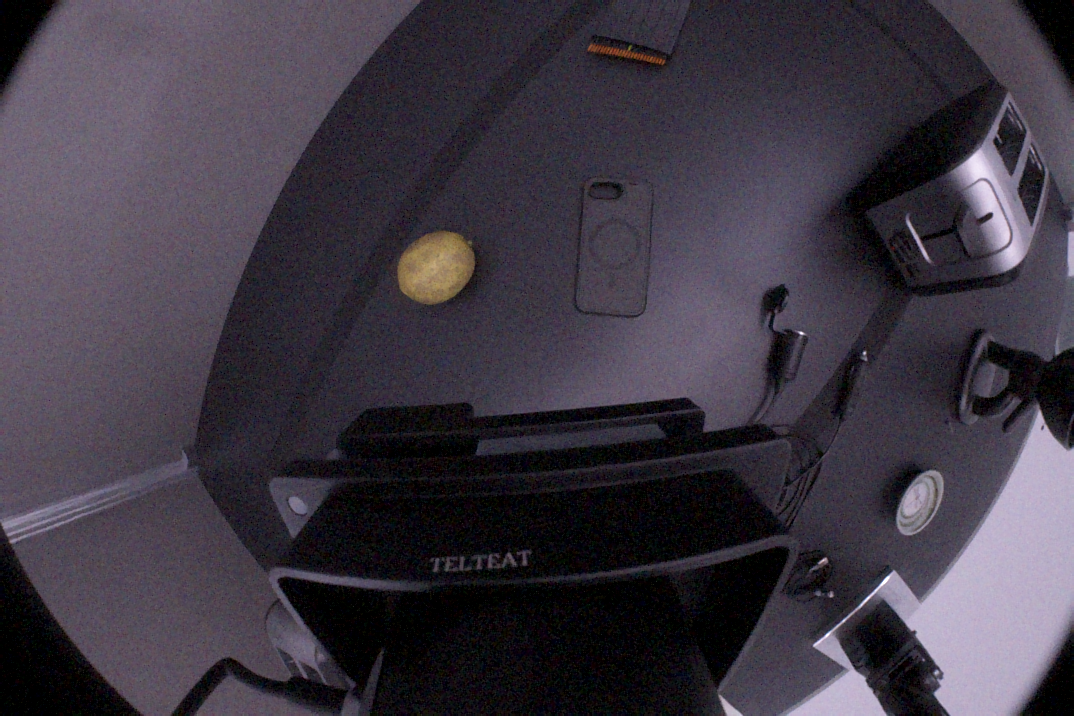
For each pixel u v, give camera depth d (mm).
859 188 257
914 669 145
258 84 286
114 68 99
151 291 322
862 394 295
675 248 331
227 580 459
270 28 238
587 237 338
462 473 54
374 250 406
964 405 240
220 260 416
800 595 319
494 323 379
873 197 238
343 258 418
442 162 377
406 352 406
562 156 347
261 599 486
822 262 296
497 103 356
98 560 238
